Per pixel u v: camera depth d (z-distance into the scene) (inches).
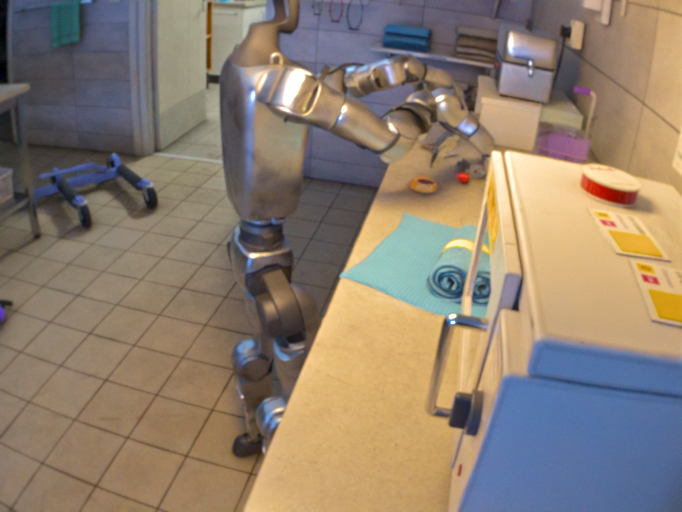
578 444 12.95
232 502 55.04
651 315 12.68
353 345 25.67
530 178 20.70
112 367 71.13
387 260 32.71
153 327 79.78
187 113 159.33
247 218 39.25
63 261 93.23
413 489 18.69
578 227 17.09
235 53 35.61
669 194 21.37
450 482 19.05
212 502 54.70
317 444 20.24
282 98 31.94
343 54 119.80
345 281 30.50
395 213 38.88
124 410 64.62
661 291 13.79
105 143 143.03
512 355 12.97
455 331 27.25
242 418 66.04
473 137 40.20
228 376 72.39
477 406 14.41
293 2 33.38
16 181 123.53
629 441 12.61
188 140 155.75
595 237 16.55
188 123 161.46
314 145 131.99
